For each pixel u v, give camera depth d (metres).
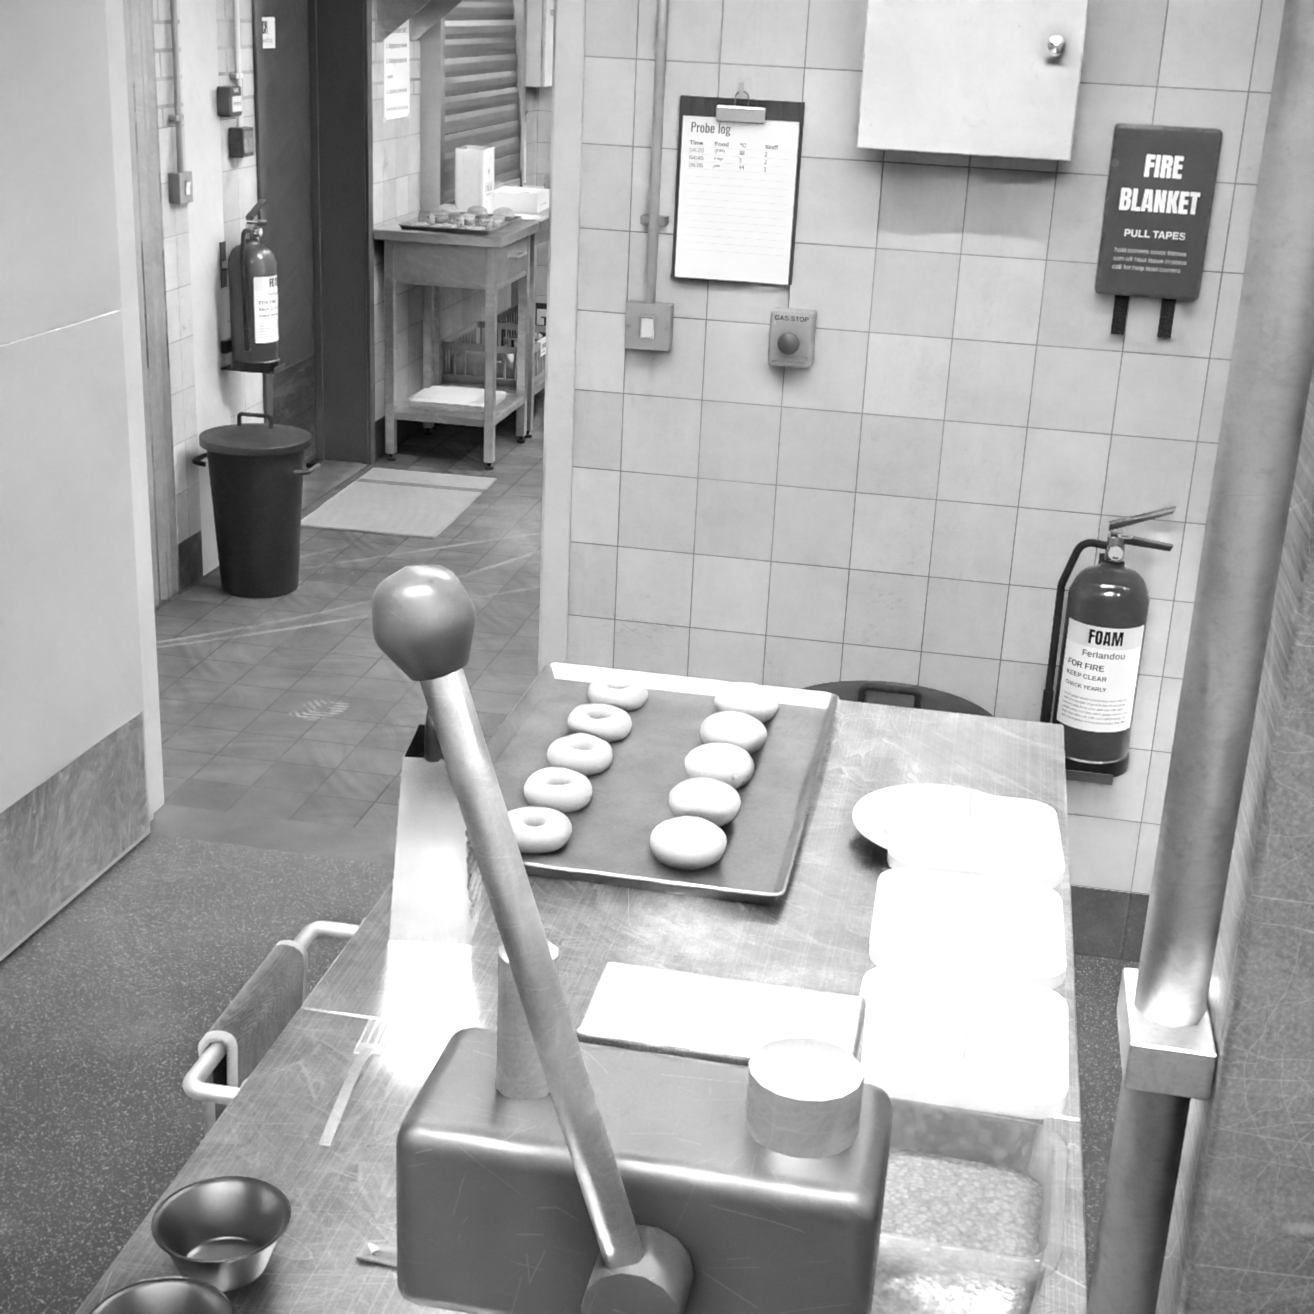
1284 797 0.469
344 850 3.971
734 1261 0.802
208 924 3.635
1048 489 3.386
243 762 4.391
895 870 1.746
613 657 3.662
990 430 3.371
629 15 3.252
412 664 0.695
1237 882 0.500
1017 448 3.373
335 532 6.255
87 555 3.586
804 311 3.333
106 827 3.789
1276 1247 0.511
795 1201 0.788
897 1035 1.470
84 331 3.477
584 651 3.669
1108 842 3.590
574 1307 0.827
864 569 3.503
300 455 5.480
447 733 0.710
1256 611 0.472
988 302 3.297
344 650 5.157
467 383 7.725
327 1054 1.590
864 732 2.350
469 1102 0.836
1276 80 0.436
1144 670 3.464
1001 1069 1.429
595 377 3.480
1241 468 0.460
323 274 6.934
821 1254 0.792
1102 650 3.291
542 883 1.912
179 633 5.229
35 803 3.501
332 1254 1.341
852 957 1.793
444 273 6.932
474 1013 1.664
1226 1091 0.499
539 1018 0.744
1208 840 0.493
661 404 3.473
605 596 3.622
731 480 3.496
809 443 3.444
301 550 6.041
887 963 1.589
